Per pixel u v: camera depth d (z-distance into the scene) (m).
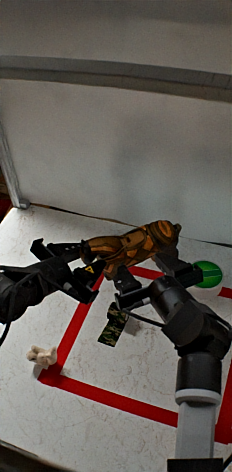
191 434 0.453
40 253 0.714
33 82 1.092
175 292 0.596
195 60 0.893
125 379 1.014
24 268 0.626
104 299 1.185
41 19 0.940
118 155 1.188
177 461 0.432
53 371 1.038
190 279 0.665
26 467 0.173
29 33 0.979
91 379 1.018
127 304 0.643
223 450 0.874
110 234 1.361
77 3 0.884
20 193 1.454
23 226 1.412
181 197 1.216
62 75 0.421
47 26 0.950
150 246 0.768
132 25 0.882
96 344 1.087
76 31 0.940
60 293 1.209
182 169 1.140
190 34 0.851
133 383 1.005
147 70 0.405
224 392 0.971
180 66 0.919
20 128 1.242
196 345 0.512
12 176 1.388
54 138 1.221
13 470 0.173
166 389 0.988
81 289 0.677
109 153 1.199
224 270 1.231
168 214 1.297
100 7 0.873
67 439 0.915
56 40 0.973
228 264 1.246
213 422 0.462
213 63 0.885
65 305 1.178
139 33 0.893
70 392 0.997
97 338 1.099
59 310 1.168
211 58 0.878
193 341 0.506
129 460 0.875
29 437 0.921
